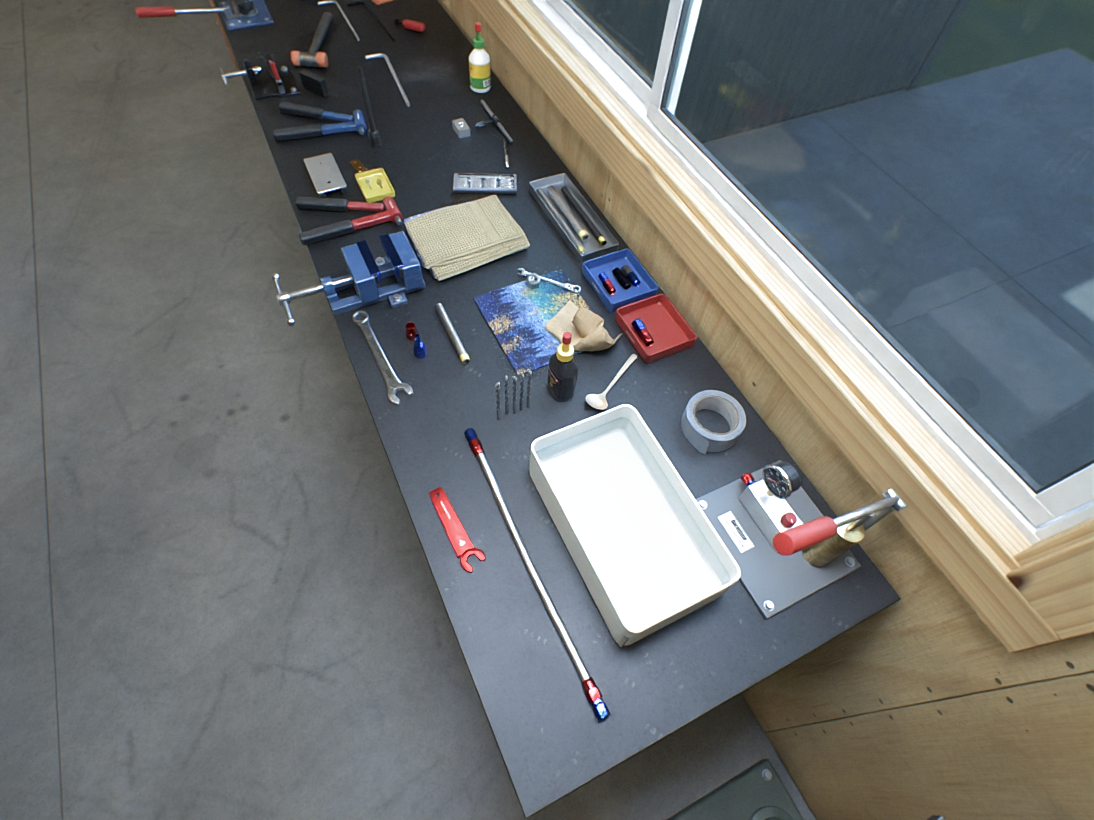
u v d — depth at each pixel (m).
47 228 2.589
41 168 2.798
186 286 2.450
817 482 1.073
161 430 2.086
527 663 0.883
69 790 1.519
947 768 1.024
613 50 1.312
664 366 1.195
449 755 1.602
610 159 1.303
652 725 0.847
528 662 0.883
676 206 1.140
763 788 1.559
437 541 0.976
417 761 1.591
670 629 0.919
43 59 3.286
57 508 1.916
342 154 1.508
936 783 1.064
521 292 1.278
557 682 0.871
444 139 1.564
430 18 1.904
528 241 1.371
